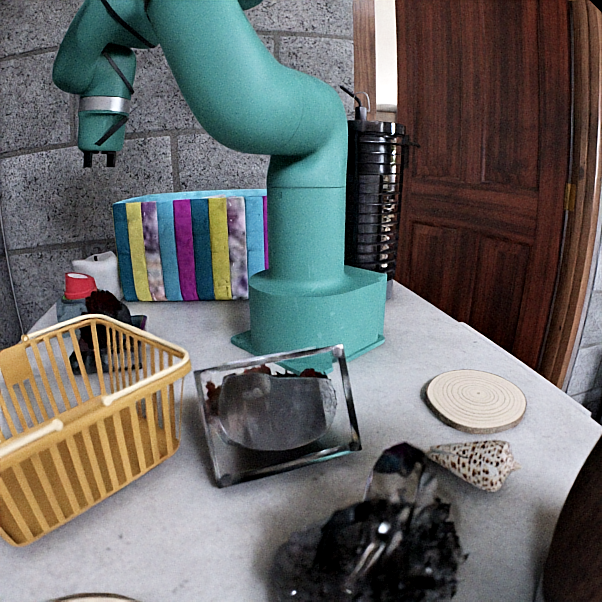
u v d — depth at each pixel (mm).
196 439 299
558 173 1210
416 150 1737
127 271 582
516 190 1376
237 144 289
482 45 1287
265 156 854
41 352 433
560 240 1290
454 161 1585
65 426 181
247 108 264
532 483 238
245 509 234
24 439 161
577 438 275
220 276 578
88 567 180
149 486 248
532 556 181
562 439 277
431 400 335
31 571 168
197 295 590
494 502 227
